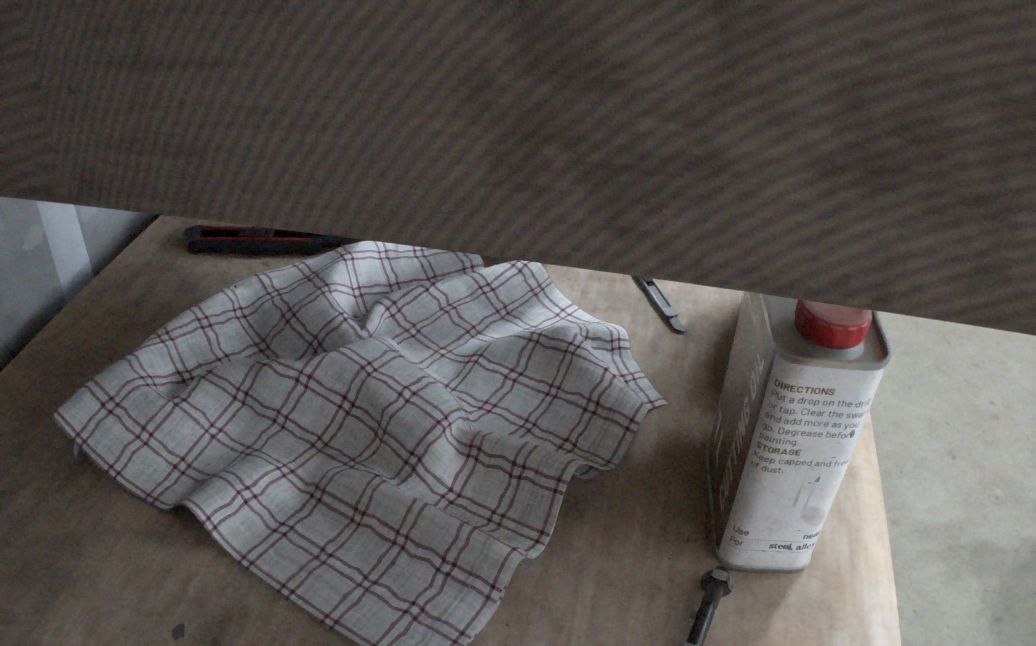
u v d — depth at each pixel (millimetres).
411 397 550
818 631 449
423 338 657
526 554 486
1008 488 748
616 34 201
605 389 579
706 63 200
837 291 230
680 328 678
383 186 240
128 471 520
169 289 708
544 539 497
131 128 246
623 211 229
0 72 243
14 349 674
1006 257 211
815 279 229
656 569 487
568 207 232
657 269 238
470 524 485
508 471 523
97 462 519
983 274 216
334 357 564
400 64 217
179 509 510
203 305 622
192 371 591
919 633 618
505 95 217
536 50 208
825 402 404
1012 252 210
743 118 207
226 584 466
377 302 629
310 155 239
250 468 520
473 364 621
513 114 219
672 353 656
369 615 452
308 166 242
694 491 538
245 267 739
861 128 201
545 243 241
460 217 241
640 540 505
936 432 814
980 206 205
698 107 208
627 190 225
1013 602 637
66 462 535
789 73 197
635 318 693
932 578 663
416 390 555
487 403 598
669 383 626
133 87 237
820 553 496
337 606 456
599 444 562
